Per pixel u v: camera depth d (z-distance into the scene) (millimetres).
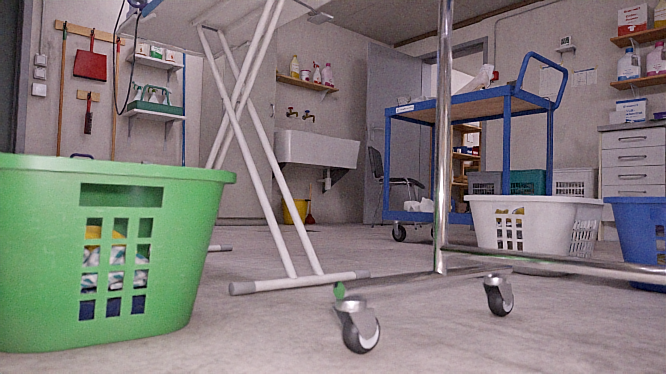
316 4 1463
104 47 3586
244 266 1453
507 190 2112
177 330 720
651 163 3186
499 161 4567
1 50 3321
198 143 4093
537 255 630
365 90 5497
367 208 4801
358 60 5423
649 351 690
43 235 574
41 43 3291
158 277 672
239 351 629
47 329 593
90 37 3515
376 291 645
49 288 587
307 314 851
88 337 624
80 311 664
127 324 654
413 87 5281
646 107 3518
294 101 4798
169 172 642
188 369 556
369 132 4831
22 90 3224
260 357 607
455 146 6726
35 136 3279
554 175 3781
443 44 765
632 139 3282
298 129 4830
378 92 4921
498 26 4649
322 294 1044
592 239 1622
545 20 4278
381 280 655
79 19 3471
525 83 4398
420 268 1541
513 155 4456
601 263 566
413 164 5268
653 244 1211
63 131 3395
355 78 5388
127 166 607
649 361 643
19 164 535
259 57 1393
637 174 3213
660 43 3441
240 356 609
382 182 4282
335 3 4634
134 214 638
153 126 3831
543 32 4287
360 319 612
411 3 4578
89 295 617
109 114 3606
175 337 683
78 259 602
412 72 5273
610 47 3838
